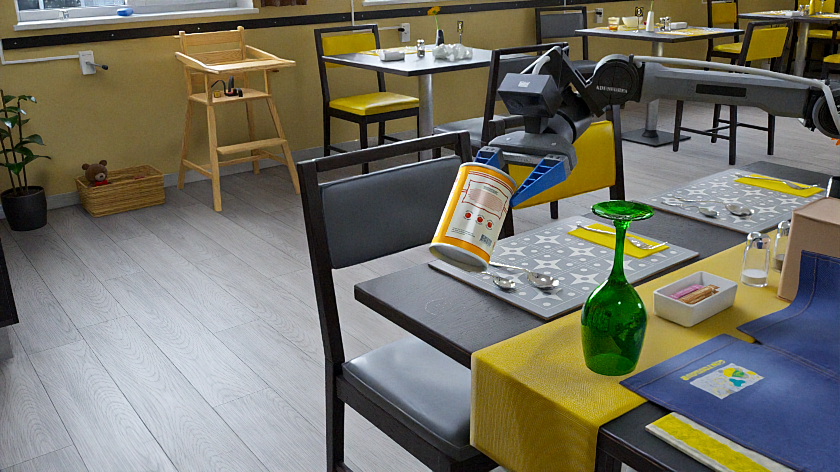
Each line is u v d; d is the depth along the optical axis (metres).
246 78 4.325
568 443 0.870
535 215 3.832
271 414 2.200
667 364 0.944
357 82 5.085
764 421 0.819
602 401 0.874
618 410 0.856
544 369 0.946
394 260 3.303
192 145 4.513
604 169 2.055
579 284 1.178
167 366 2.473
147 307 2.902
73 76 4.012
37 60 3.877
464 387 1.449
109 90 4.143
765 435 0.794
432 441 1.356
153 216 3.949
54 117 4.010
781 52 4.635
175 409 2.233
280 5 4.509
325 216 1.535
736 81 0.950
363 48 4.615
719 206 1.523
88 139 4.145
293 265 3.273
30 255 3.452
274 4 4.462
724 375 0.913
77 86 4.038
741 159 4.782
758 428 0.807
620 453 0.809
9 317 2.477
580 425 0.847
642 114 6.177
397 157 5.003
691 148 5.075
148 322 2.780
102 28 4.035
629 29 5.141
